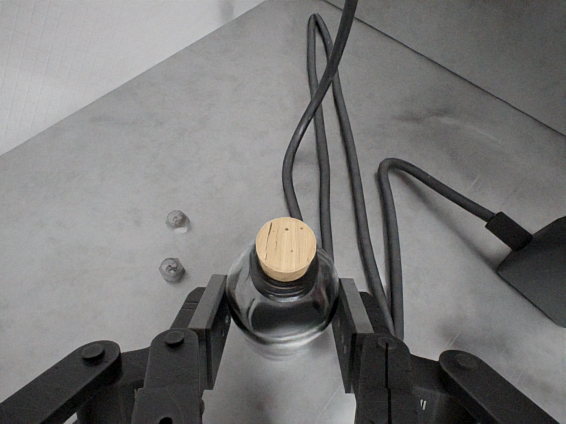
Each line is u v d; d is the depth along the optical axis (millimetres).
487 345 174
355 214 206
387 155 228
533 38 216
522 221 208
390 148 230
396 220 199
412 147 232
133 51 285
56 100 263
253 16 290
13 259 185
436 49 263
